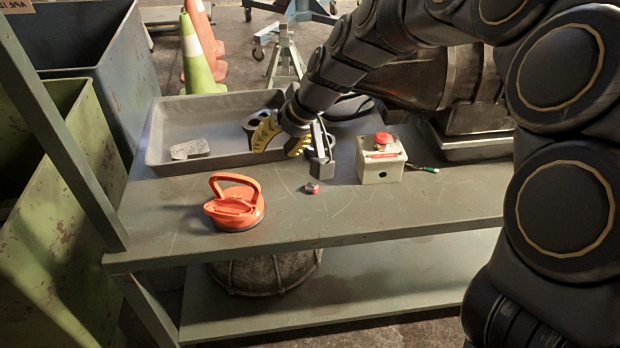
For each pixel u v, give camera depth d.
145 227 0.742
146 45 1.505
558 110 0.143
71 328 0.799
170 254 0.696
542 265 0.139
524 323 0.147
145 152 0.910
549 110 0.146
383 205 0.786
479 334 0.167
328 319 1.011
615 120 0.127
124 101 1.211
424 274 1.112
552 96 0.144
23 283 0.656
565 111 0.141
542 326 0.141
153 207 0.780
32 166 1.125
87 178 0.575
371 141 0.821
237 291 1.051
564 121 0.141
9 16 1.395
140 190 0.816
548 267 0.136
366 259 1.150
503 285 0.156
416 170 0.866
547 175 0.139
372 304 1.043
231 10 3.014
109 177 1.050
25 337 0.783
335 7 2.871
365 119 1.015
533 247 0.143
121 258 0.689
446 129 0.802
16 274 0.638
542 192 0.139
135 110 1.313
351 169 0.868
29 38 1.455
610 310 0.121
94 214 0.620
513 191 0.155
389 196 0.805
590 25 0.137
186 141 0.937
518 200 0.151
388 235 0.753
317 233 0.732
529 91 0.153
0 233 0.606
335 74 0.402
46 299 0.716
